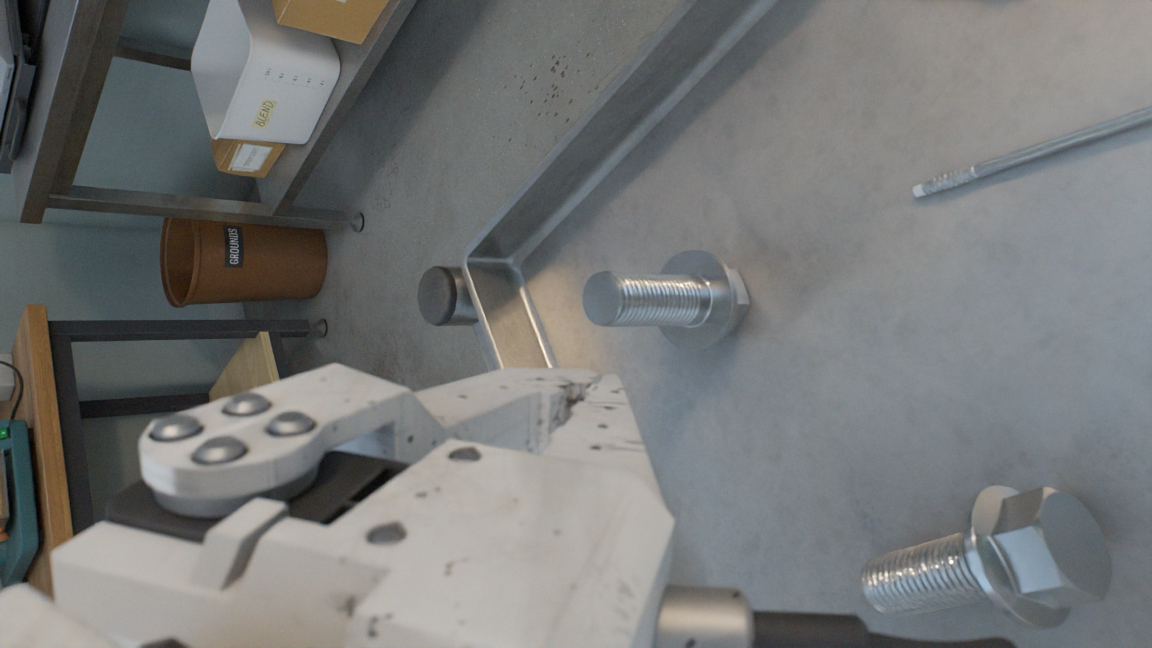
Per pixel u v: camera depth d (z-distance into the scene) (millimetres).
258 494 97
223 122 1688
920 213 213
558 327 318
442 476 100
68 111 1465
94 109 1529
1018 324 196
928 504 211
